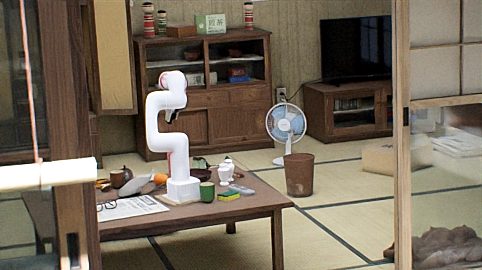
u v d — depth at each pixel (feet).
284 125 18.988
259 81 20.433
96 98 19.369
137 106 19.262
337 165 18.951
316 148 20.588
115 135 20.956
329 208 15.955
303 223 15.182
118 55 19.026
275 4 21.423
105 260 13.850
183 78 13.074
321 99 20.891
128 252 14.163
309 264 13.249
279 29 21.566
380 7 22.172
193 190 12.835
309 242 14.213
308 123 21.889
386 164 17.930
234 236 14.684
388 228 14.704
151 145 12.767
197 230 15.087
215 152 20.509
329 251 13.759
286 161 16.637
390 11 22.265
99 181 13.974
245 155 20.249
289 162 16.584
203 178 13.481
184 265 13.464
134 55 20.165
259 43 20.900
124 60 19.035
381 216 15.353
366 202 16.206
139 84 19.933
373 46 21.393
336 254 13.613
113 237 12.029
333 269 13.002
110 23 18.898
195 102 20.095
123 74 19.101
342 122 22.147
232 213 12.345
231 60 20.328
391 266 13.007
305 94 21.880
